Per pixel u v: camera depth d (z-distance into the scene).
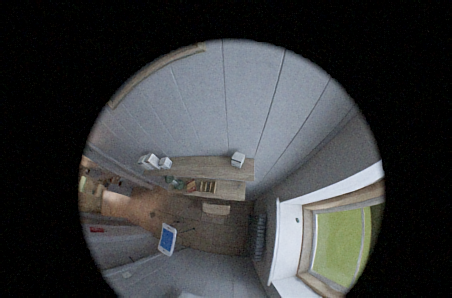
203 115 0.227
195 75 0.088
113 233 0.555
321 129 0.170
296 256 0.532
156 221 1.532
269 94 0.135
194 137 0.333
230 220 1.555
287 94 0.117
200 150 0.427
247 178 0.417
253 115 0.217
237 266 0.990
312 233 0.534
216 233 1.483
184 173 0.435
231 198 0.745
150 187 1.701
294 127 0.217
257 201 1.459
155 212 1.598
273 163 0.468
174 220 1.552
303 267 0.454
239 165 0.408
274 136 0.286
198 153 0.453
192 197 1.701
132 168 0.616
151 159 0.368
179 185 0.732
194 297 0.297
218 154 0.456
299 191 0.445
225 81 0.115
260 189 0.970
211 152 0.442
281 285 0.394
